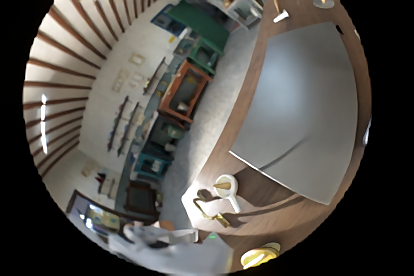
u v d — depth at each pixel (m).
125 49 2.212
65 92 0.928
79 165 1.239
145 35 2.374
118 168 2.257
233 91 1.715
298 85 0.113
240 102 0.248
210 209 0.144
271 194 0.086
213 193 0.168
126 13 1.608
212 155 0.239
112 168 2.172
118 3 1.127
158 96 2.487
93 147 1.940
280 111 0.130
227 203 0.130
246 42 2.027
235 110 0.251
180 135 2.503
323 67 0.073
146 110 2.575
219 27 3.051
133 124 2.455
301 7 0.121
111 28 1.484
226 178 0.163
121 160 2.311
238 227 0.078
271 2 0.277
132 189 1.968
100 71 1.987
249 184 0.126
